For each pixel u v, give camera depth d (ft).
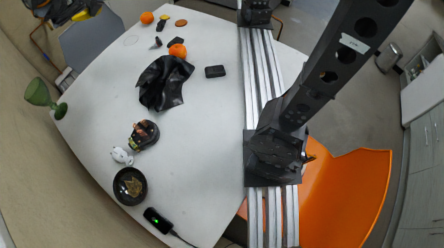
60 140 1.466
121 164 1.322
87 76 1.729
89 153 1.333
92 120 1.482
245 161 1.278
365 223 1.050
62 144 1.436
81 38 2.310
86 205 0.915
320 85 0.451
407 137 3.976
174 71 1.723
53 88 3.411
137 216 1.146
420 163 2.811
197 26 2.122
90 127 1.447
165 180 1.296
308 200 2.045
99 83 1.683
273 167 1.052
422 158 2.801
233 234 3.094
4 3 1.026
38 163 0.752
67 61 2.237
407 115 4.070
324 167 2.222
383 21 0.218
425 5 2.675
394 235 2.545
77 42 2.273
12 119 0.719
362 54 0.306
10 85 0.960
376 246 2.731
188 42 1.973
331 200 1.754
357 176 1.588
